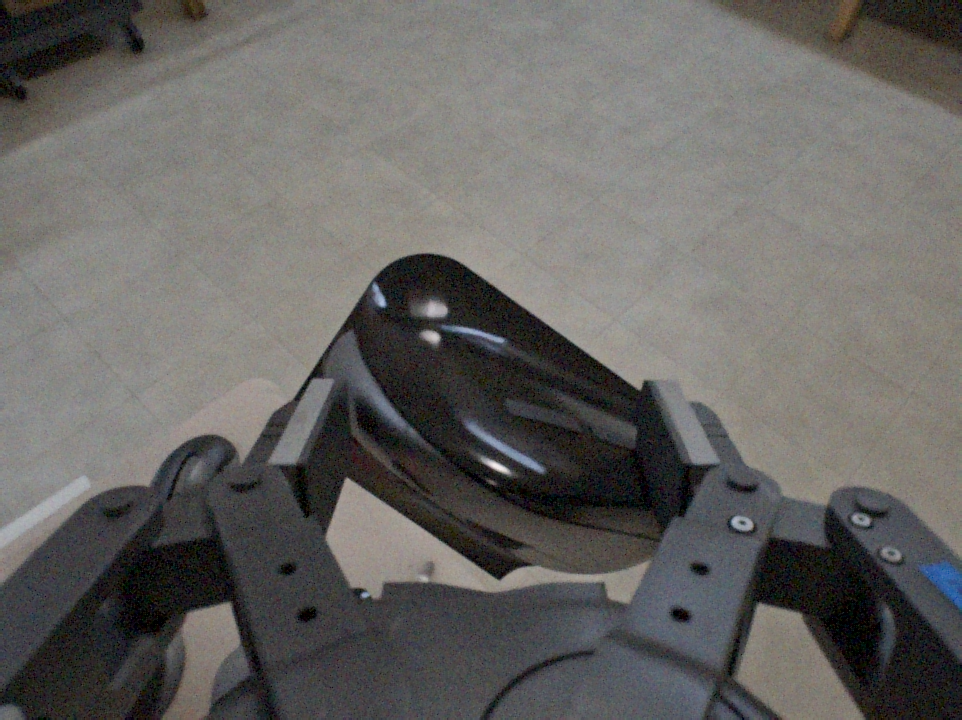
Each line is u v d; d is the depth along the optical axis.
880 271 1.814
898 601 0.094
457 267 0.197
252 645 0.098
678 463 0.126
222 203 1.876
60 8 2.158
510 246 1.821
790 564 0.112
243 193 1.902
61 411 1.488
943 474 1.474
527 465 0.138
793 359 1.637
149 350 1.587
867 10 2.590
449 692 0.080
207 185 1.915
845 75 2.337
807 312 1.723
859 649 0.109
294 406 0.150
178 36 2.333
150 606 0.113
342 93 2.183
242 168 1.961
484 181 1.966
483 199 1.923
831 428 1.530
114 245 1.772
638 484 0.149
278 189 1.916
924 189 2.010
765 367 1.620
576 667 0.083
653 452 0.146
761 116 2.189
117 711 0.102
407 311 0.190
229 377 1.552
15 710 0.077
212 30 2.362
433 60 2.307
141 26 2.359
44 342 1.590
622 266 1.793
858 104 2.243
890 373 1.623
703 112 2.191
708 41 2.433
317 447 0.132
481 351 0.180
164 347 1.594
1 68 2.045
